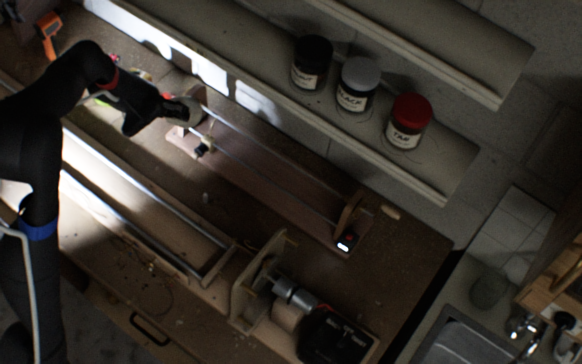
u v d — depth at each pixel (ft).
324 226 4.986
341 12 3.351
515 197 4.283
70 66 3.168
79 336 4.376
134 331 6.258
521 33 3.399
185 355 6.189
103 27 5.925
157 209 4.905
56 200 2.698
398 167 3.996
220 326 4.551
